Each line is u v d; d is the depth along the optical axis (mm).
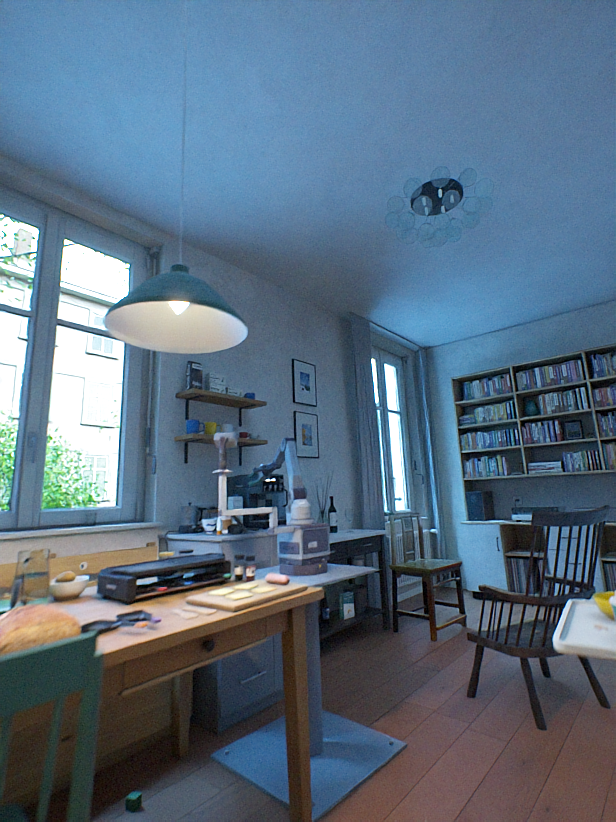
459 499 5107
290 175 2518
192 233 3027
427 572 3345
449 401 5349
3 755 610
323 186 2618
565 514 2065
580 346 4509
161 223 2905
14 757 1595
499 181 2634
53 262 2491
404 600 4502
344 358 4453
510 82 1994
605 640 981
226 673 2127
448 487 5211
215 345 1447
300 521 2039
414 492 5358
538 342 4778
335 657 2993
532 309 4544
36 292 2410
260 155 2362
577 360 4285
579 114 2181
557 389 4461
